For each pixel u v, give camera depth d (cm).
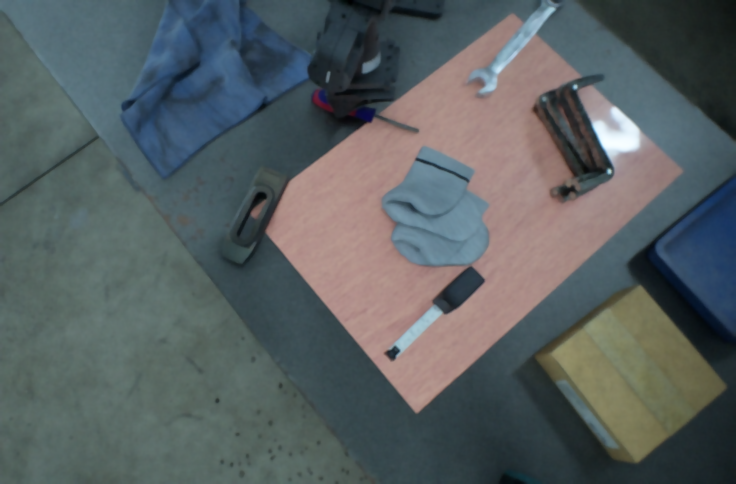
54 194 175.4
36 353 161.7
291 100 87.0
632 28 191.6
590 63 88.7
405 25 90.8
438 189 79.3
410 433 73.2
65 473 152.5
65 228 172.3
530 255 79.8
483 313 77.5
